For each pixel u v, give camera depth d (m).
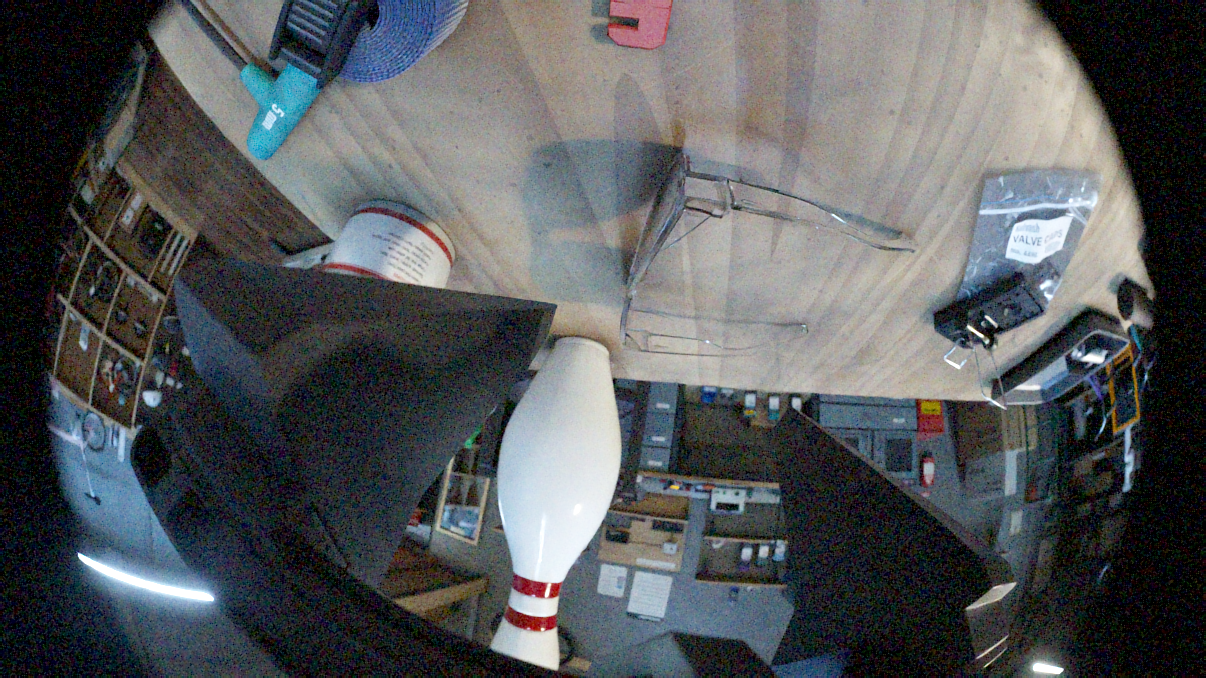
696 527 2.488
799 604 0.060
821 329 0.249
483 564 2.720
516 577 0.275
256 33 0.054
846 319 0.227
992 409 1.551
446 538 2.889
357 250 0.174
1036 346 0.152
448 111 0.128
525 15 0.084
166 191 1.003
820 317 0.234
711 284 0.228
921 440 2.184
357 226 0.180
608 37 0.092
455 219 0.206
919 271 0.155
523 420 0.301
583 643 2.264
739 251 0.191
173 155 0.722
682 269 0.220
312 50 0.062
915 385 0.304
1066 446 1.171
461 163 0.160
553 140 0.142
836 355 0.283
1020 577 1.031
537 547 0.268
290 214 1.505
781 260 0.189
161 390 1.433
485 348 0.059
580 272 0.244
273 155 0.141
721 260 0.203
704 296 0.244
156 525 1.002
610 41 0.093
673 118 0.122
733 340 0.299
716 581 2.103
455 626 2.499
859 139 0.101
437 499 3.066
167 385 1.520
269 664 1.255
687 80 0.104
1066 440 1.195
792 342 0.279
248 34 0.051
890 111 0.082
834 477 0.068
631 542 2.538
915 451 1.815
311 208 0.199
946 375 0.263
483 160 0.157
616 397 1.318
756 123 0.114
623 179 0.159
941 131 0.076
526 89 0.117
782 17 0.068
